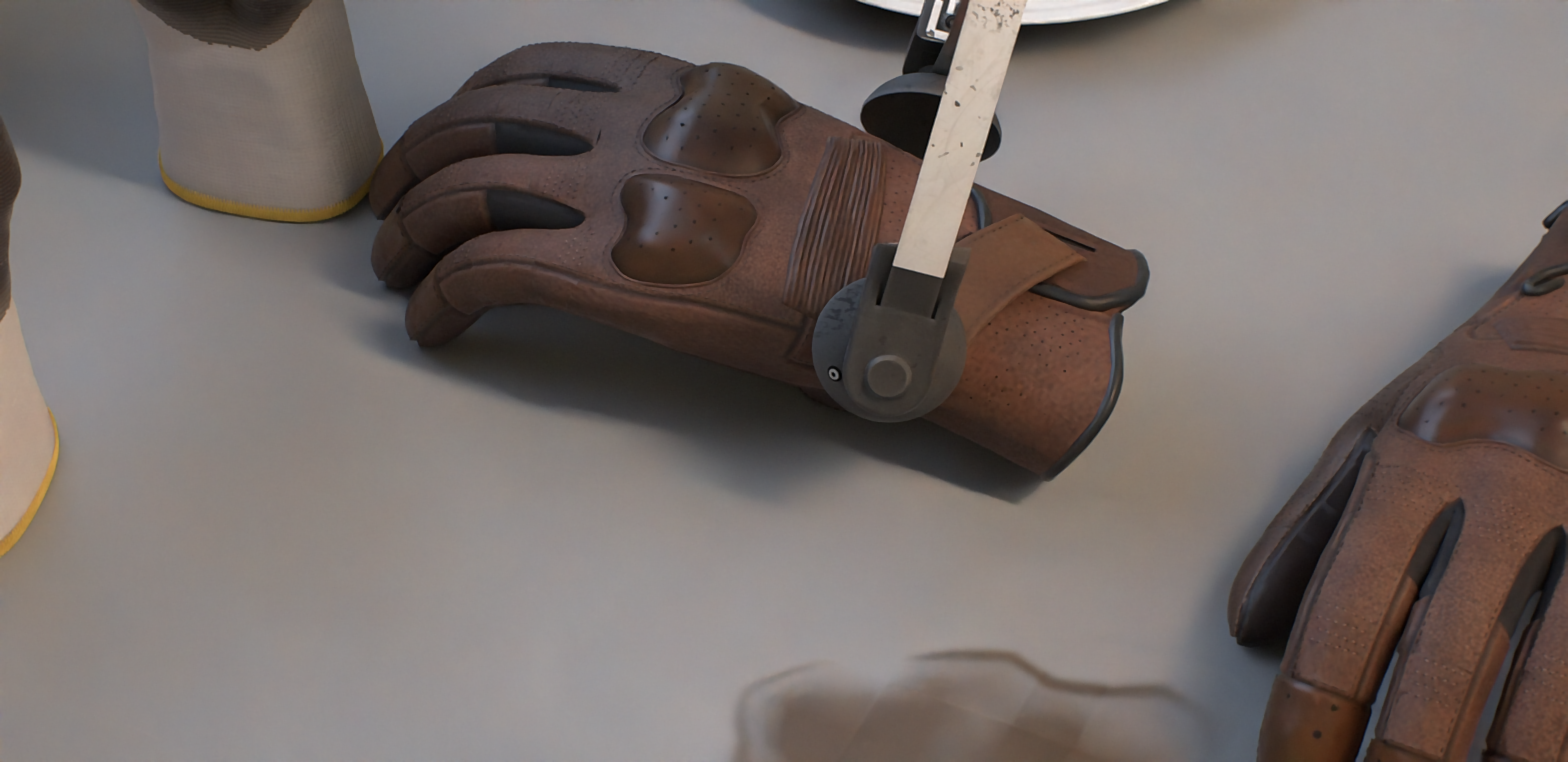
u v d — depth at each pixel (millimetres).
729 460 930
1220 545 906
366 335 968
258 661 879
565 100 946
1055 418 895
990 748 855
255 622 888
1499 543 820
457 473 928
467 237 948
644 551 906
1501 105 1039
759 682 872
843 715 862
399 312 975
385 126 1036
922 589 895
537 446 935
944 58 949
